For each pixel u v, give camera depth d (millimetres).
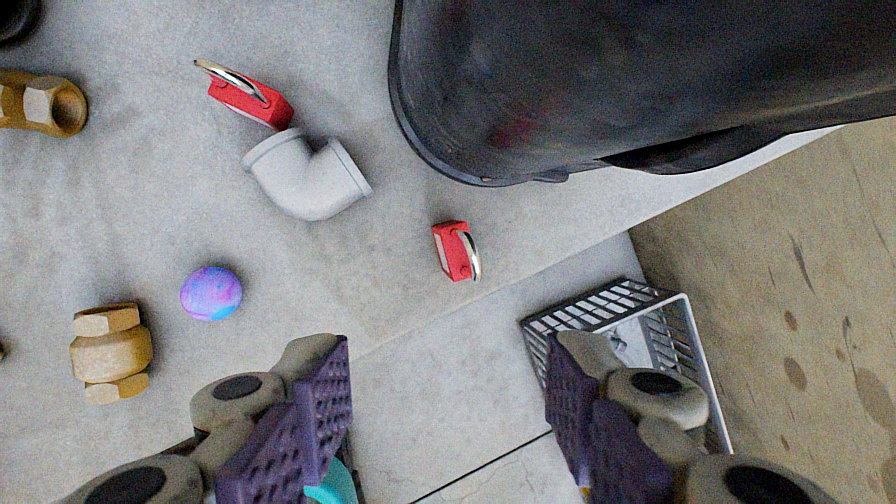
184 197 282
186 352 291
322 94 289
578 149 150
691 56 72
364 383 944
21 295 272
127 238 279
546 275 986
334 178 255
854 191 495
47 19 260
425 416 973
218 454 55
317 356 85
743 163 342
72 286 276
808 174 537
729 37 64
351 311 306
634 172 329
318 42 285
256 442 58
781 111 90
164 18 270
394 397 958
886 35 54
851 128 470
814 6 53
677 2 62
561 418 86
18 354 275
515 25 95
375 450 963
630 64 82
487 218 314
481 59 121
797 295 631
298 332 301
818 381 663
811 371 667
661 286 967
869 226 496
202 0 272
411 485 984
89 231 275
